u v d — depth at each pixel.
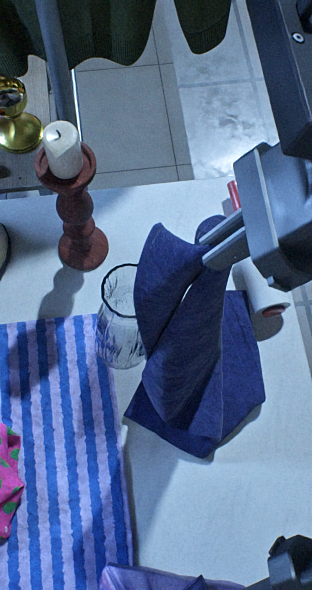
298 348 0.864
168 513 0.779
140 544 0.765
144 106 1.937
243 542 0.769
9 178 1.438
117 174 1.843
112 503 0.778
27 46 1.094
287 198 0.427
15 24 1.037
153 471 0.798
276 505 0.786
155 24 2.062
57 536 0.762
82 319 0.867
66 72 1.001
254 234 0.440
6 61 1.057
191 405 0.792
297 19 0.314
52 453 0.799
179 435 0.804
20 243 0.913
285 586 0.460
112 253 0.911
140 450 0.807
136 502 0.783
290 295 0.893
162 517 0.777
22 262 0.902
